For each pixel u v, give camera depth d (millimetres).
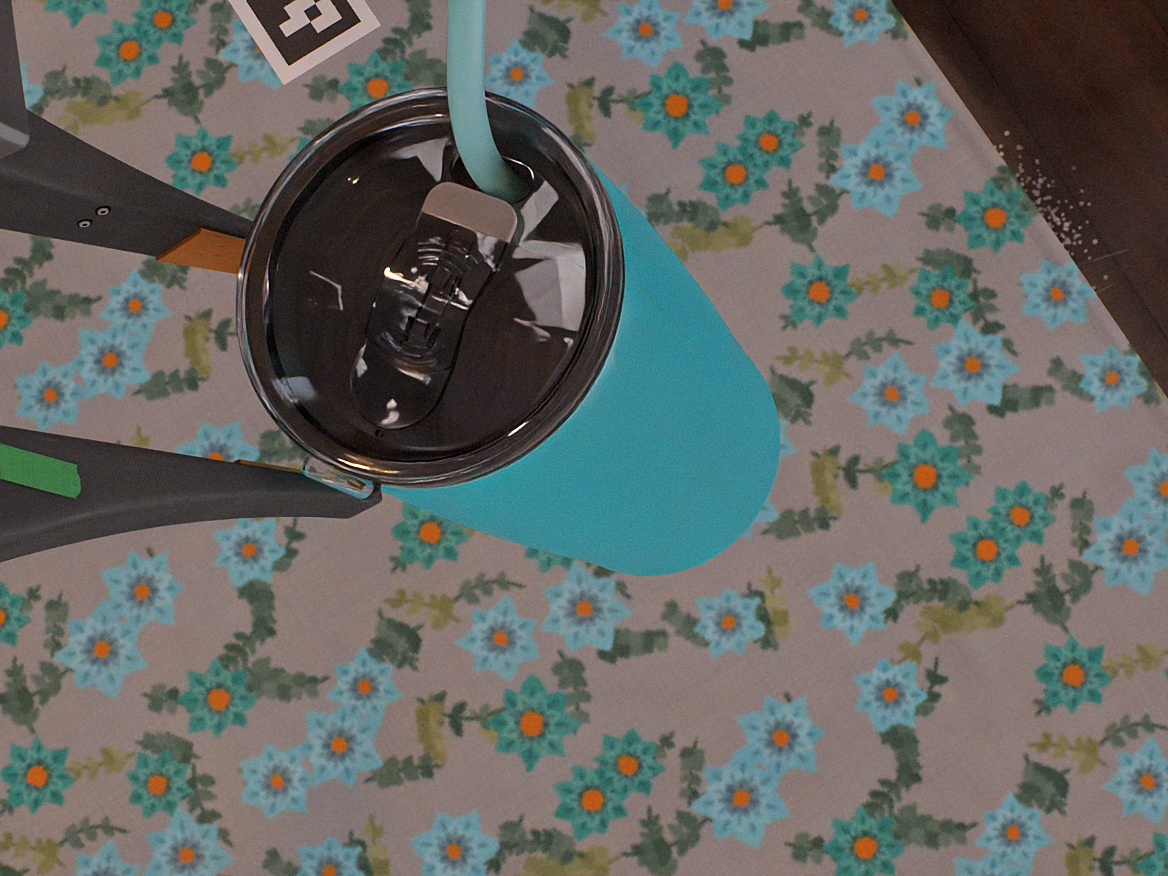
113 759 997
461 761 991
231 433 1022
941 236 1028
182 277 1037
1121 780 980
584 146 1042
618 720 992
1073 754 983
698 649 997
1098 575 997
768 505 1008
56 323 1035
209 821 990
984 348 1018
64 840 991
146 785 994
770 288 1027
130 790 994
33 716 1001
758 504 705
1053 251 1025
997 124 1849
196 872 986
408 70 1052
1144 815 977
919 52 1045
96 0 1064
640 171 1039
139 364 1030
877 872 976
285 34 1057
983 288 1023
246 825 989
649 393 583
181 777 994
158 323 1033
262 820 989
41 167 554
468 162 564
